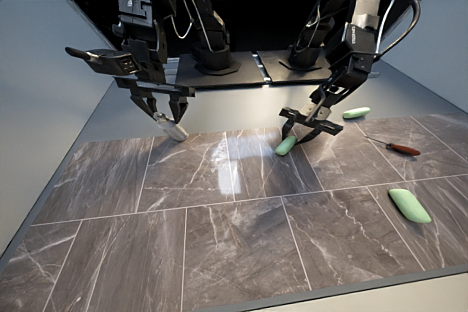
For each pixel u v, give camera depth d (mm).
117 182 310
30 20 325
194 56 595
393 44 197
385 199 294
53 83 349
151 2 182
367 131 403
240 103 471
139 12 181
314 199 293
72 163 336
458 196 299
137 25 189
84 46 448
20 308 202
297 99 486
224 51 474
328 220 270
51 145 325
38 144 304
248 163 340
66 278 220
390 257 239
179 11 4071
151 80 223
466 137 393
